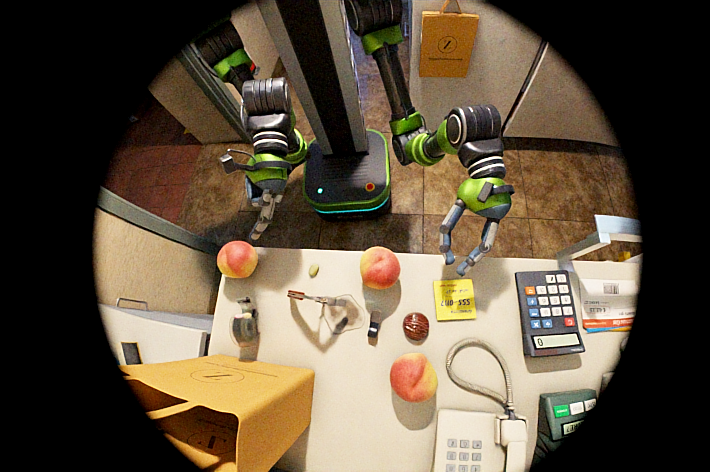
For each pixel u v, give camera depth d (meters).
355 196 1.234
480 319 0.452
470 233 1.374
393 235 1.423
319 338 0.476
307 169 1.314
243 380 0.339
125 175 1.886
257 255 0.517
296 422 0.368
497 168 0.367
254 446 0.244
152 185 1.784
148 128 2.027
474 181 0.387
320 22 0.655
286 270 0.524
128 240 0.846
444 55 0.946
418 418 0.416
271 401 0.287
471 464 0.351
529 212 1.368
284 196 1.584
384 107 1.703
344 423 0.427
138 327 0.539
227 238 1.548
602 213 1.309
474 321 0.452
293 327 0.488
